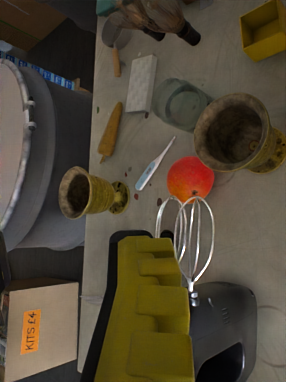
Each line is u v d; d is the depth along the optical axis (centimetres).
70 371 192.4
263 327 42.1
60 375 198.5
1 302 183.0
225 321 34.5
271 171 43.3
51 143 84.9
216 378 35.9
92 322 65.0
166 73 58.8
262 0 47.4
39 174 84.0
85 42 220.8
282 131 43.3
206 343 31.4
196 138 39.7
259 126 41.6
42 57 260.8
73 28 233.4
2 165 92.9
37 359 171.3
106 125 65.5
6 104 95.7
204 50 53.6
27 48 275.4
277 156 42.8
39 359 172.1
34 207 86.3
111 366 5.5
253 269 43.9
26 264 241.5
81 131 94.9
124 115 65.3
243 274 44.7
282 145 42.5
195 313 31.1
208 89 52.1
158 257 8.9
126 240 9.4
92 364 5.7
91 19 159.7
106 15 72.2
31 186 83.4
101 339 6.2
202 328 31.1
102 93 71.1
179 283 7.9
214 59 52.0
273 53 44.3
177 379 5.2
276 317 41.2
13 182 86.9
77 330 192.2
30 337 169.5
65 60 236.0
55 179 87.8
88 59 216.0
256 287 43.3
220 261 47.3
